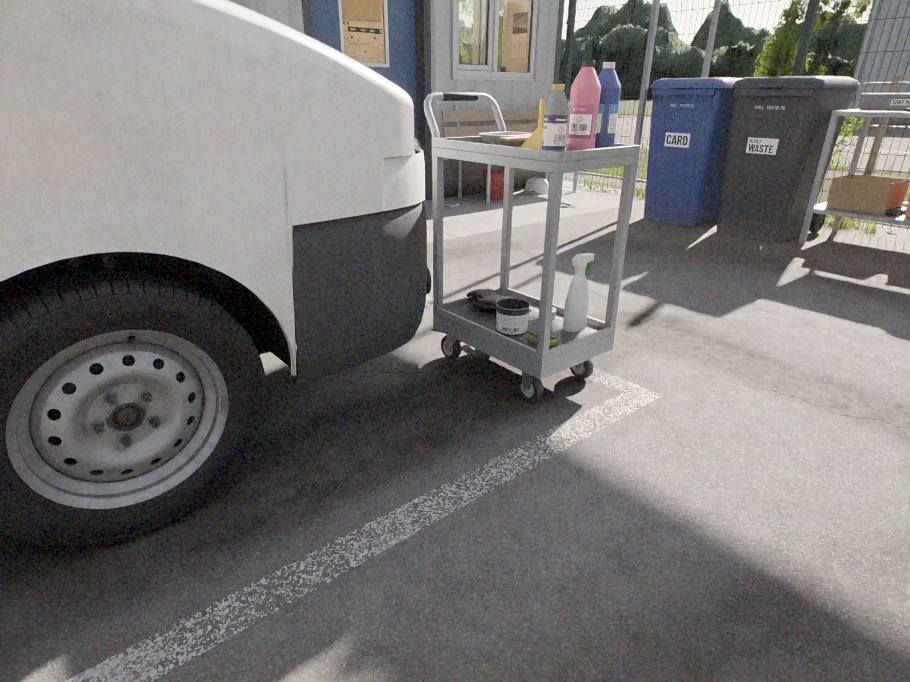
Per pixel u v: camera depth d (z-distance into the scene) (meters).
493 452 1.683
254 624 1.140
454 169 5.610
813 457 1.684
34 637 1.114
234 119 1.165
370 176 1.423
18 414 1.116
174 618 1.152
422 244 1.672
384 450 1.686
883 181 3.926
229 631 1.125
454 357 2.224
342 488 1.524
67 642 1.104
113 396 1.220
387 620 1.150
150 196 1.111
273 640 1.108
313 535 1.364
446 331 2.149
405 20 4.914
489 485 1.542
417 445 1.711
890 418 1.893
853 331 2.575
